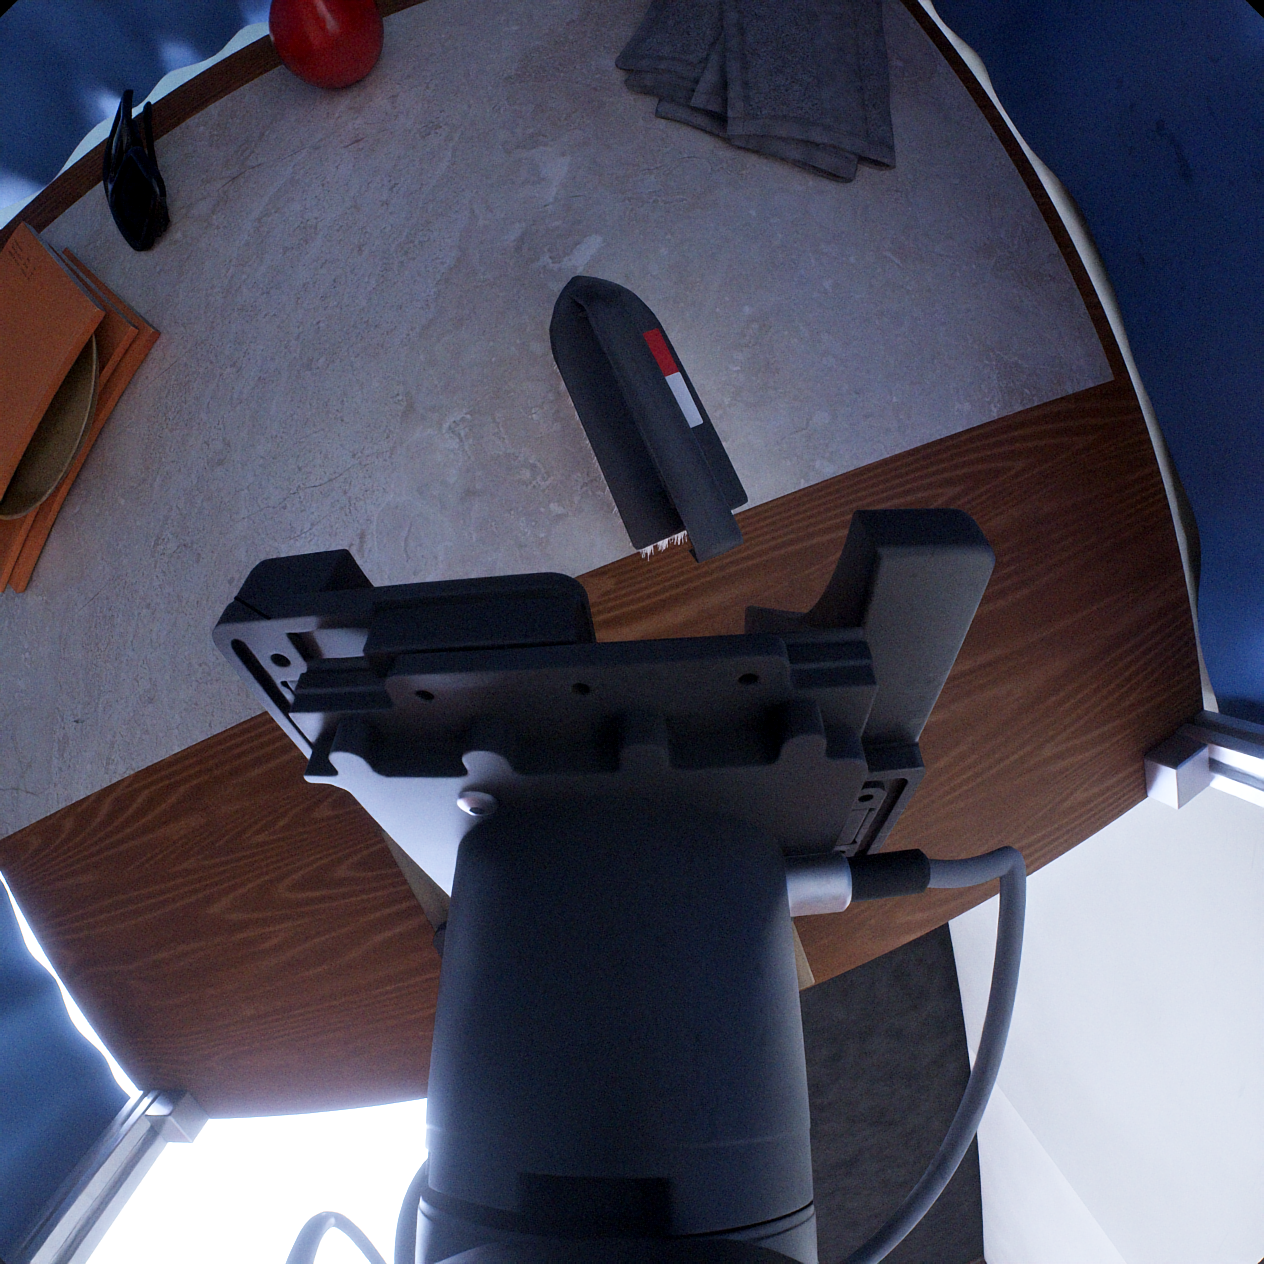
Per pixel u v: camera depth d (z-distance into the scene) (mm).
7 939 319
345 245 296
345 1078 359
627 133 295
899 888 95
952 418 321
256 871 338
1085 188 293
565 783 80
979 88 296
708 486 243
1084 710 347
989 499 330
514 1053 62
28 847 331
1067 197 330
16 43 146
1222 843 385
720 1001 67
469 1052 65
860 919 356
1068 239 312
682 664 70
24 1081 265
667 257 305
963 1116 84
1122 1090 575
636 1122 55
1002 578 335
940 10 281
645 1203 55
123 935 341
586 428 280
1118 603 340
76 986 346
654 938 70
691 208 302
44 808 325
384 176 292
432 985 350
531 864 79
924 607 88
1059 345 317
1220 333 240
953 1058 1288
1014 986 89
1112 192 274
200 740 325
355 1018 352
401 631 79
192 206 286
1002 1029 87
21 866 333
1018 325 315
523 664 72
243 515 312
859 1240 1385
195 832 334
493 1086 60
